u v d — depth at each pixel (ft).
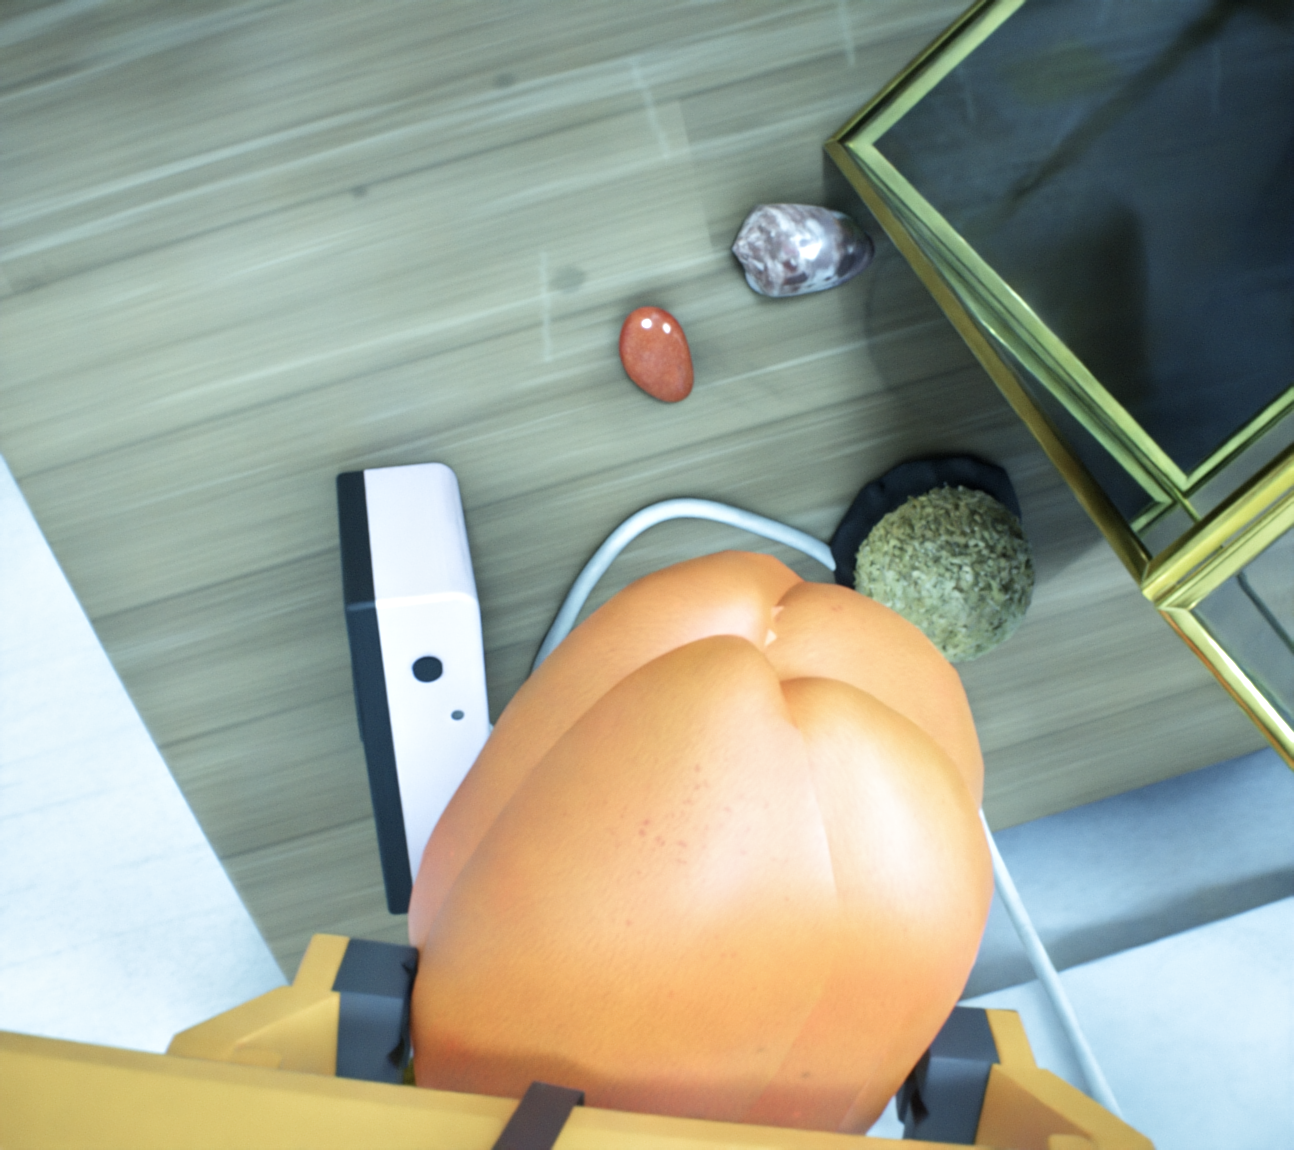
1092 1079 1.410
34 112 1.176
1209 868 1.753
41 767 2.308
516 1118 0.580
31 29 1.142
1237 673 0.809
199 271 1.271
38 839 2.189
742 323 1.386
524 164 1.272
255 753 1.548
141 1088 0.577
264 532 1.415
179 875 2.080
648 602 0.692
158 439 1.346
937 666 0.733
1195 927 1.584
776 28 1.246
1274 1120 1.402
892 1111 1.497
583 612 1.525
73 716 2.384
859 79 1.281
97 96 1.179
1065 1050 1.507
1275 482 0.805
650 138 1.278
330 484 1.400
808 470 1.482
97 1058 0.591
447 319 1.334
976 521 1.427
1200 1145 1.401
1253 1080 1.438
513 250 1.311
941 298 1.080
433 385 1.366
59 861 2.147
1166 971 1.549
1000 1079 0.711
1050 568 1.597
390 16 1.187
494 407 1.388
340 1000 0.712
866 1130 0.726
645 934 0.638
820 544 1.516
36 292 1.254
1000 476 1.501
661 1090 0.667
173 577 1.423
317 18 1.178
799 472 1.481
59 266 1.246
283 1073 0.602
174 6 1.153
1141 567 0.835
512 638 1.527
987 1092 0.719
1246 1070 1.447
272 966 1.929
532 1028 0.659
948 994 0.682
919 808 0.660
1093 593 1.626
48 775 2.291
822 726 0.652
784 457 1.469
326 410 1.360
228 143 1.218
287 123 1.218
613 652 0.690
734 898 0.634
